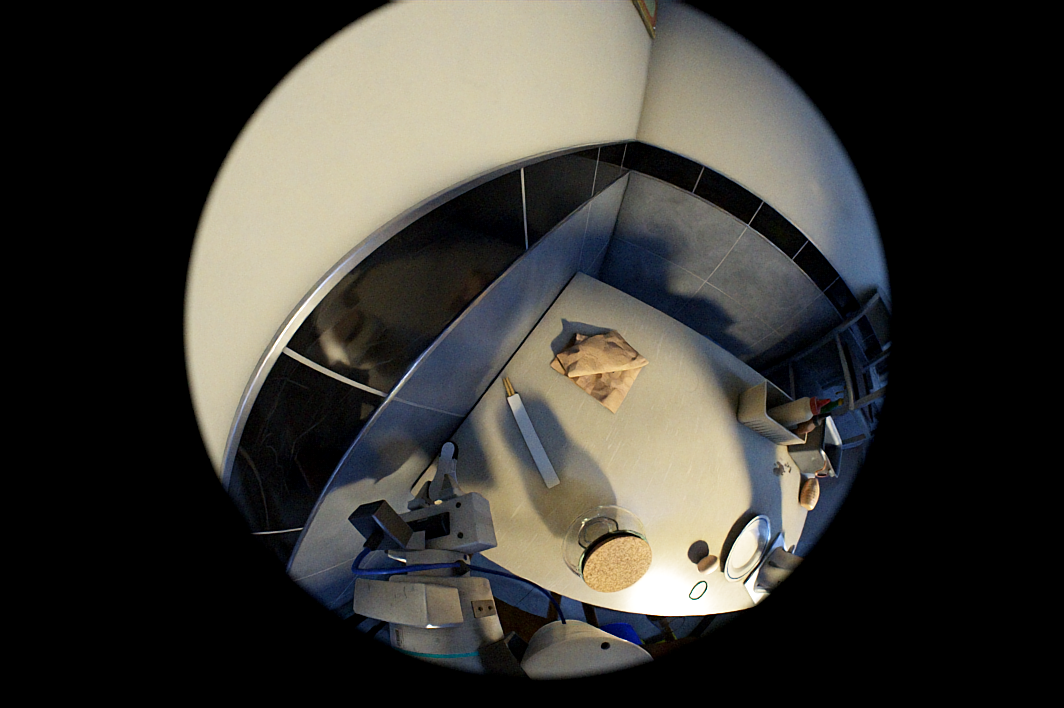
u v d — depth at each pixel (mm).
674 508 224
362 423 129
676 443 296
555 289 461
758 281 491
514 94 101
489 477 281
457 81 64
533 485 275
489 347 304
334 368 93
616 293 502
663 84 245
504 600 389
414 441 221
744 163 279
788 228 284
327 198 55
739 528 148
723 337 789
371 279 99
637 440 309
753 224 385
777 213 290
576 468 290
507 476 284
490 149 127
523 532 226
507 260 231
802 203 193
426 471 278
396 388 156
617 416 337
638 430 320
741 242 461
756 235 399
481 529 118
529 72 90
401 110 56
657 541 191
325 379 87
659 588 119
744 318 636
